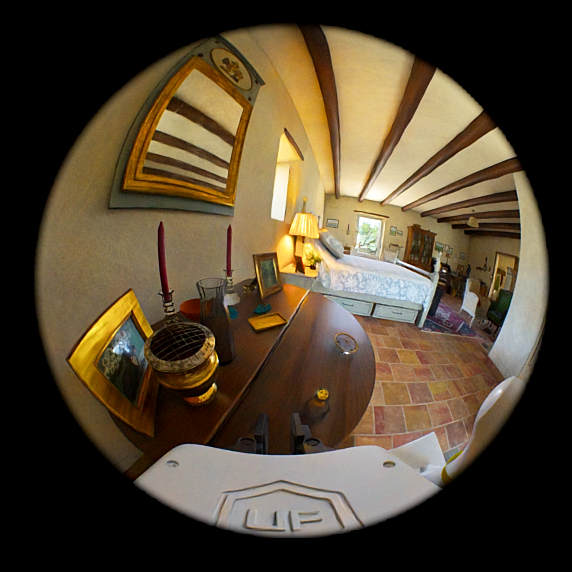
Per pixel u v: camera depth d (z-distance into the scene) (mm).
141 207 292
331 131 1393
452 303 2961
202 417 179
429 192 2368
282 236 1641
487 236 2340
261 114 676
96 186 119
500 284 2738
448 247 3930
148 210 337
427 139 900
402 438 456
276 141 999
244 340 428
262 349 402
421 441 169
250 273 1129
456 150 642
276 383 297
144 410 117
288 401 254
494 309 1351
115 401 68
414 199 3180
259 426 77
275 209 1847
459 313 2093
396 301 1897
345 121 1225
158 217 385
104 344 101
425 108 430
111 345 121
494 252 2038
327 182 3791
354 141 1647
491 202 879
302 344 442
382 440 494
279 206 1829
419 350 1324
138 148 179
